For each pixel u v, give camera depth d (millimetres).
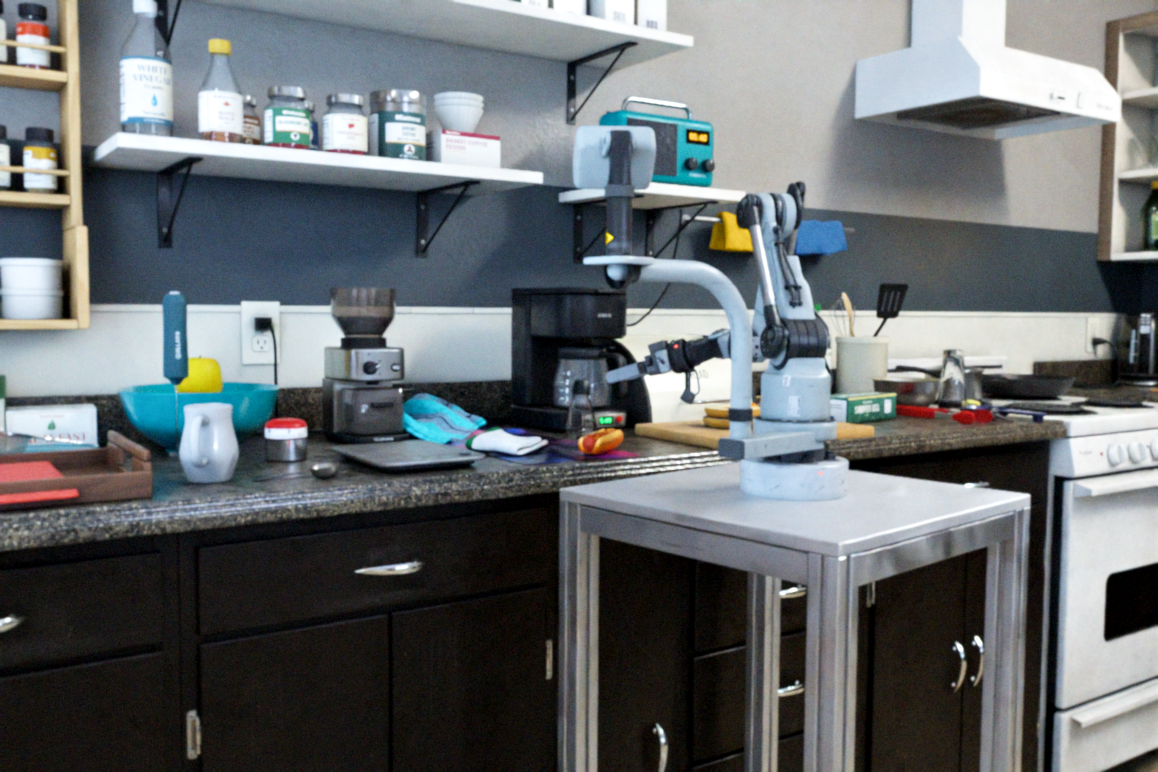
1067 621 2322
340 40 1974
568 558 1432
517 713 1559
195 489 1331
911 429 2082
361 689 1416
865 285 2828
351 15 1903
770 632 1716
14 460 1407
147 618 1256
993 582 1418
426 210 2088
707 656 1765
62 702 1209
